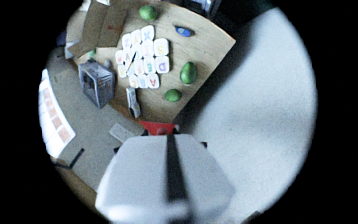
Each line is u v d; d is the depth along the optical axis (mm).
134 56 318
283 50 100
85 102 361
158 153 63
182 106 454
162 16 220
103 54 345
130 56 325
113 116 462
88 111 348
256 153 123
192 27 236
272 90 149
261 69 215
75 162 123
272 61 160
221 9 518
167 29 255
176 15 213
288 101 87
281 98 112
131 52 314
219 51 270
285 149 57
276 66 140
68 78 301
